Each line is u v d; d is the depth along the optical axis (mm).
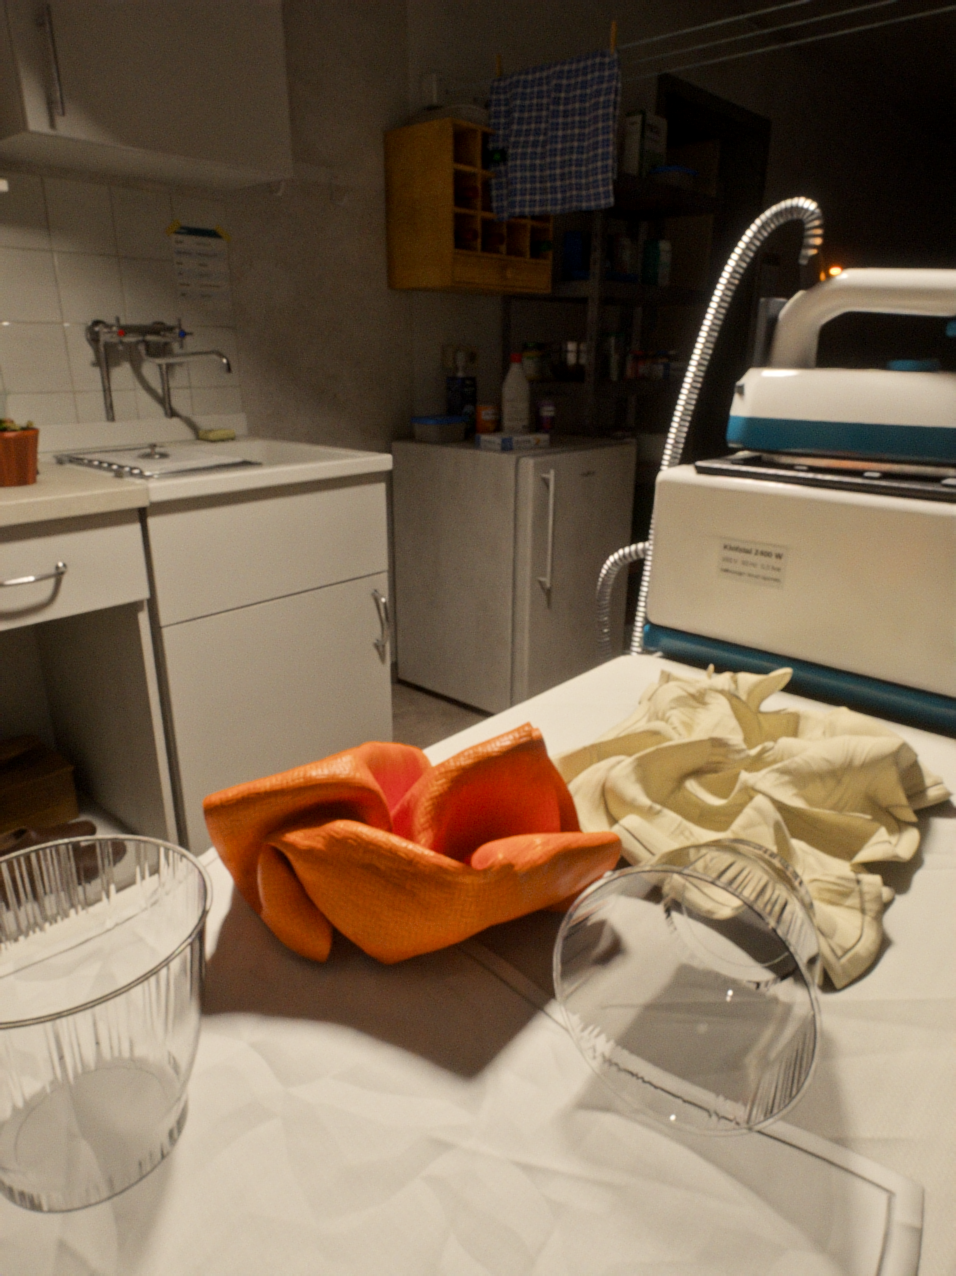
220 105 1750
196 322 2130
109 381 1982
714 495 700
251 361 2270
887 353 6063
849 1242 262
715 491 698
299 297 2336
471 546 2531
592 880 416
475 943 392
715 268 3205
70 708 1955
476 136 2342
